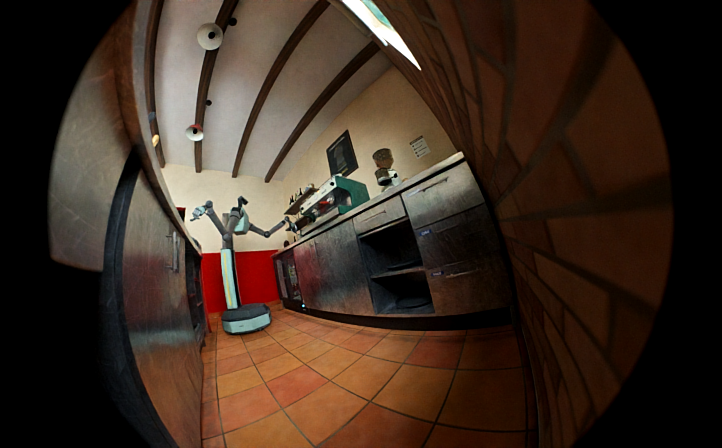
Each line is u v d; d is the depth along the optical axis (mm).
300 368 611
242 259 2389
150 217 252
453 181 697
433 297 723
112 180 89
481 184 669
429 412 250
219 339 927
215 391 320
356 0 411
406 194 868
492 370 306
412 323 838
